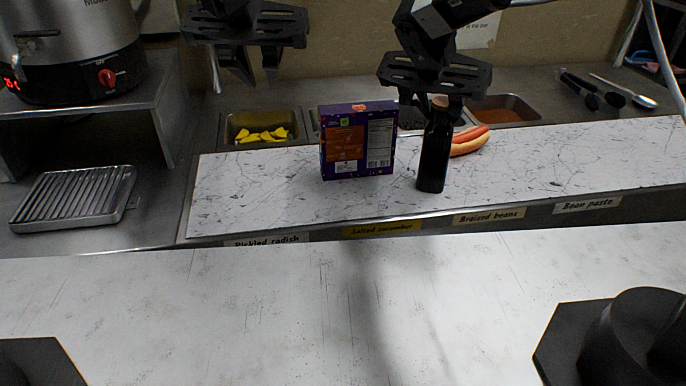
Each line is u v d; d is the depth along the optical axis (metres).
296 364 0.439
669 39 2.180
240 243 0.627
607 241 0.587
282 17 0.478
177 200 0.721
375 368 0.436
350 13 1.019
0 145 0.723
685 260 0.558
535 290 0.518
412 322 0.481
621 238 0.592
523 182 0.729
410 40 0.454
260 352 0.450
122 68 0.710
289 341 0.461
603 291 0.516
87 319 0.481
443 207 0.673
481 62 0.518
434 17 0.412
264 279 0.531
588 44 1.182
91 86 0.686
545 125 0.900
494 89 1.049
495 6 0.368
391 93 1.027
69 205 0.672
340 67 1.101
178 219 0.682
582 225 0.828
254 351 0.451
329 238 0.653
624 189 0.715
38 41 0.622
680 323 0.318
